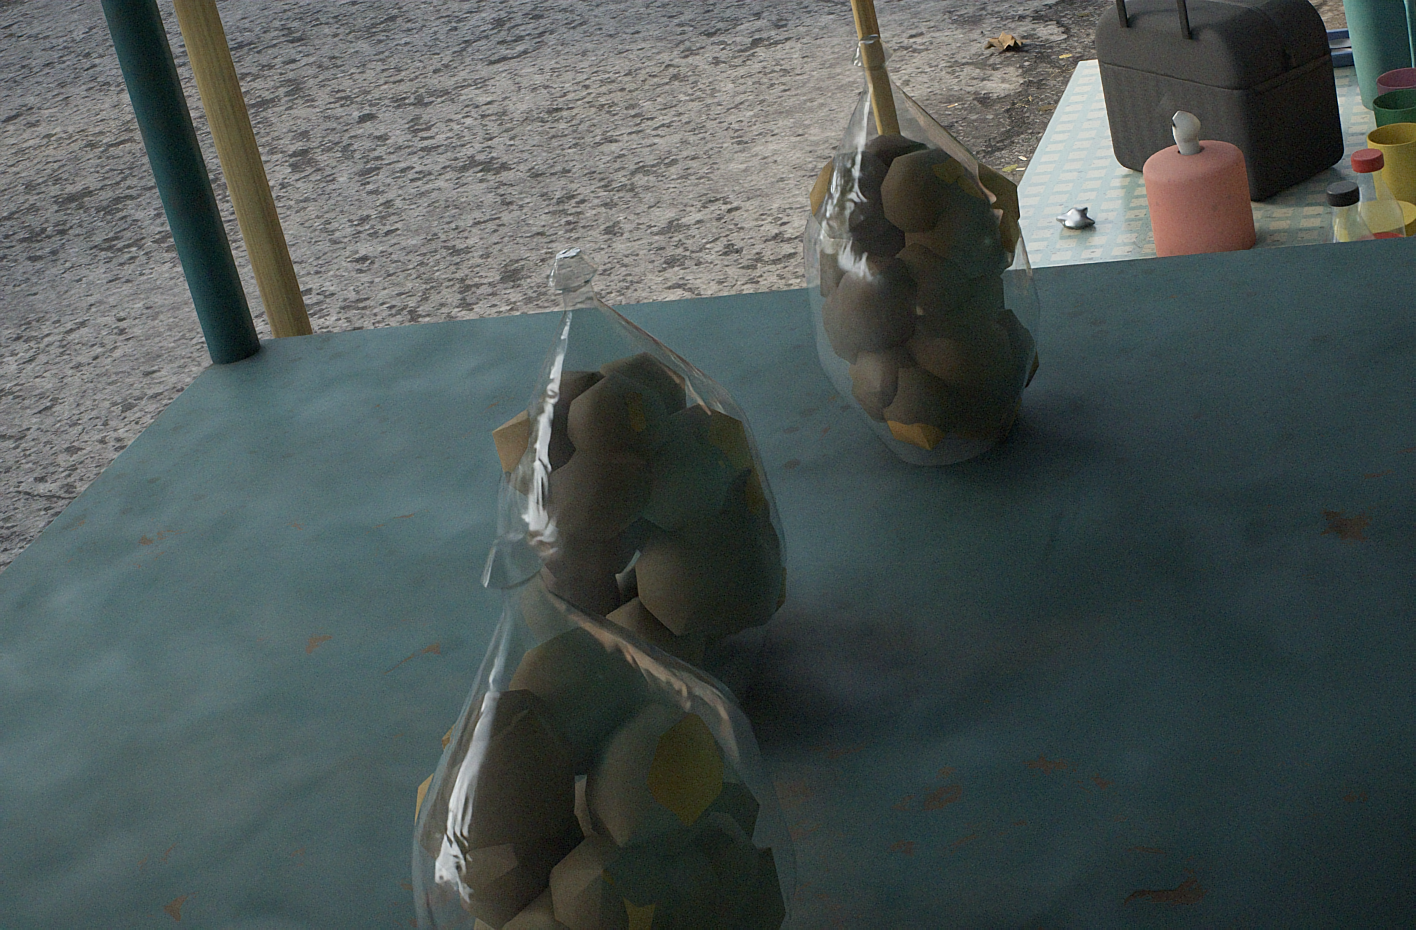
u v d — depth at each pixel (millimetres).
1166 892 685
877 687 815
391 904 763
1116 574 845
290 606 959
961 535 893
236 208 2412
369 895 770
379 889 772
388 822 805
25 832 848
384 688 885
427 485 1030
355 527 1009
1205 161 2958
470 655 893
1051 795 739
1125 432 936
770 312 1114
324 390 1148
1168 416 940
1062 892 696
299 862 795
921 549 891
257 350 1213
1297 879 676
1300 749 730
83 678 942
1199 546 849
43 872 822
